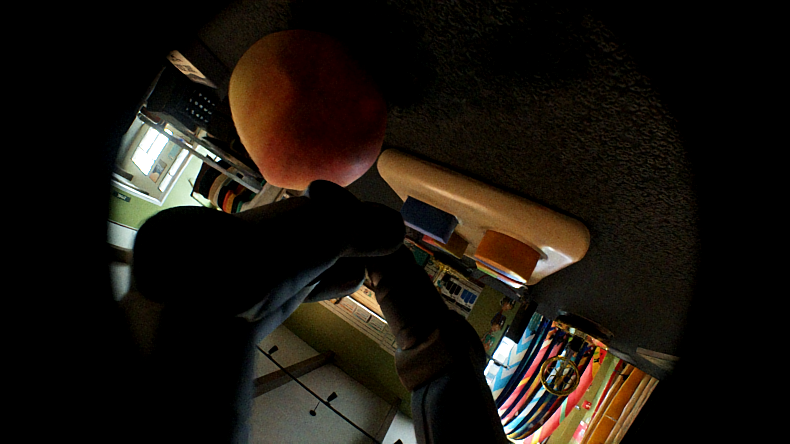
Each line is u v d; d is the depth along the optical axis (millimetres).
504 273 227
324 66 105
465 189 189
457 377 63
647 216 120
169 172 7211
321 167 117
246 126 110
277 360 4073
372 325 4963
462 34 91
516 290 510
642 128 82
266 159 114
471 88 115
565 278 280
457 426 54
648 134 82
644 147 88
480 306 5008
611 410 3093
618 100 79
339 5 106
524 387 4063
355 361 5098
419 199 242
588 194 134
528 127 117
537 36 76
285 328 5394
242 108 106
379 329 4930
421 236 541
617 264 183
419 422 60
